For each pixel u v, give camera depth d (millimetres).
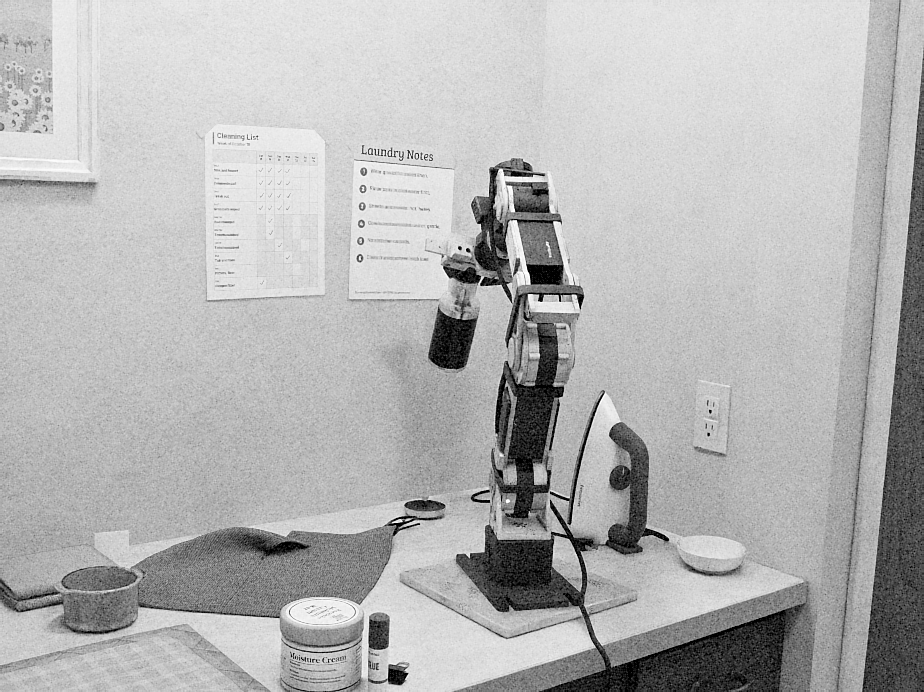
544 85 2018
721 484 1720
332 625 1153
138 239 1587
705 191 1714
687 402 1770
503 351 2051
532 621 1361
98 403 1584
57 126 1487
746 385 1668
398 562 1612
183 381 1662
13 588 1365
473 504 1942
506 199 1450
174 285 1632
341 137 1773
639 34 1811
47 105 1474
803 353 1578
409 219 1877
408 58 1831
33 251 1497
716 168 1692
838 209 1516
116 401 1601
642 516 1664
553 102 2000
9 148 1452
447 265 1649
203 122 1624
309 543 1672
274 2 1667
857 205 1500
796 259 1579
